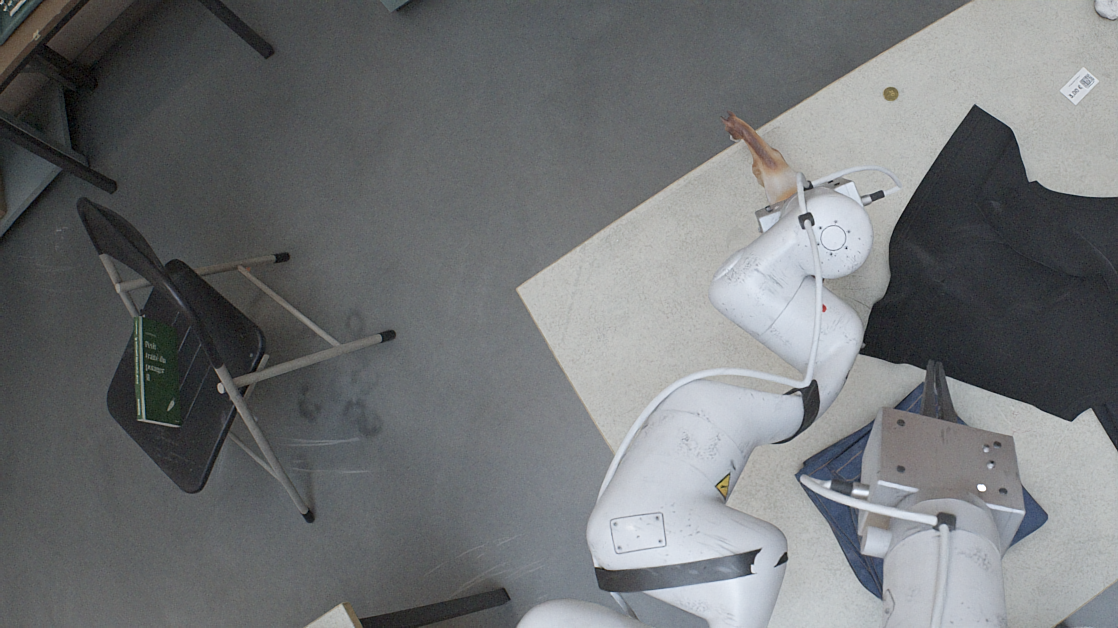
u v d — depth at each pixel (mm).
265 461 1949
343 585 1891
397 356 2013
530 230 2082
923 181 1335
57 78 2058
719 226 1321
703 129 2138
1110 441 1261
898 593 543
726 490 698
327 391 1991
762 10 2206
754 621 634
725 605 626
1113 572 1222
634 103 2151
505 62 2174
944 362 1280
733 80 2165
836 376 806
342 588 1889
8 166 1992
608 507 646
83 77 2098
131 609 1841
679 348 1283
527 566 1917
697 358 1280
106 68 2188
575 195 2101
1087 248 1290
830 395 796
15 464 1908
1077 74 1378
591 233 2082
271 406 1979
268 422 1970
